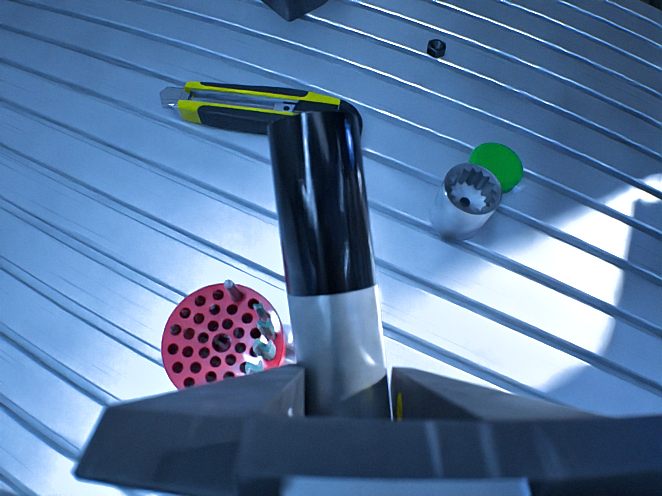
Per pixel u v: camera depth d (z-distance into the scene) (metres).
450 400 0.067
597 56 0.451
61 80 0.428
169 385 0.313
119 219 0.363
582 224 0.369
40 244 0.353
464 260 0.354
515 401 0.067
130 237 0.357
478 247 0.360
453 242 0.373
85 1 0.472
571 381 0.318
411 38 0.448
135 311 0.333
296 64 0.430
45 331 0.325
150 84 0.419
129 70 0.427
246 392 0.069
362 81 0.423
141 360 0.319
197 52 0.447
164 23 0.454
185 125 0.401
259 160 0.398
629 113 0.429
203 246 0.368
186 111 0.385
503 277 0.349
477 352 0.326
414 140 0.397
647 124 0.416
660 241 0.365
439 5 0.478
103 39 0.445
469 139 0.399
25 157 0.395
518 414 0.055
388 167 0.387
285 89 0.389
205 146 0.391
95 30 0.452
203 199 0.371
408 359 0.324
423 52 0.440
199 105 0.381
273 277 0.358
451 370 0.321
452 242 0.373
